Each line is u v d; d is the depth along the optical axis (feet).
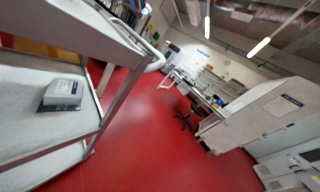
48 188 1.262
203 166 3.746
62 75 1.182
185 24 15.635
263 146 9.435
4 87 0.748
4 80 0.781
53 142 0.689
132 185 1.857
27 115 0.710
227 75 10.881
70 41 0.293
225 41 11.915
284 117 3.309
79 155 1.370
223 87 11.763
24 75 0.906
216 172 3.999
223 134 4.420
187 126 5.721
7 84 0.774
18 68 0.919
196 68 14.111
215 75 12.252
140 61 0.572
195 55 14.300
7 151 0.544
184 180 2.699
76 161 1.279
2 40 2.420
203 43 13.525
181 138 4.278
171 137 3.857
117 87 4.122
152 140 3.079
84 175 1.555
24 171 1.004
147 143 2.860
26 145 0.603
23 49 1.731
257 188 5.358
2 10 0.190
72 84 1.008
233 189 3.851
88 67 3.885
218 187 3.376
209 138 4.790
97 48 0.359
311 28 5.163
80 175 1.527
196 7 9.677
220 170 4.319
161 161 2.693
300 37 7.077
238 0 7.023
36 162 1.093
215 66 12.507
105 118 0.884
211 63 12.835
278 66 8.375
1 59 0.885
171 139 3.756
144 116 3.776
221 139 4.462
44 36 0.251
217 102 4.867
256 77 9.981
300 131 8.105
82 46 0.323
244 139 3.947
